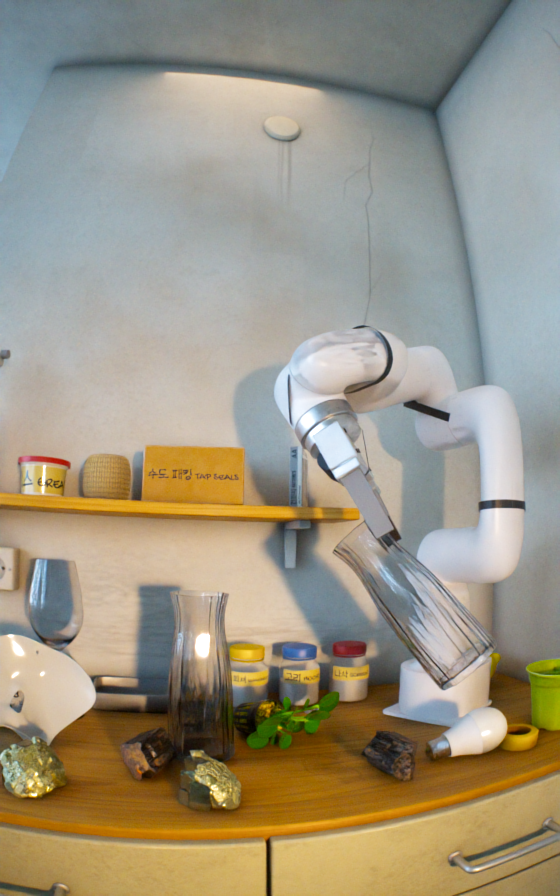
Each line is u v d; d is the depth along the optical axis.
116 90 0.957
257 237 0.957
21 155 0.878
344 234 1.002
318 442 0.569
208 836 0.346
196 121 0.982
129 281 0.885
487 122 0.921
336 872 0.350
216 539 0.845
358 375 0.595
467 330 1.028
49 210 0.873
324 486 0.900
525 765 0.439
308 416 0.598
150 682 0.757
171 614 0.807
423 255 1.038
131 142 0.938
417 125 1.129
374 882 0.354
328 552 0.882
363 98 1.107
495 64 0.840
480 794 0.403
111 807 0.367
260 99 1.033
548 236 0.779
